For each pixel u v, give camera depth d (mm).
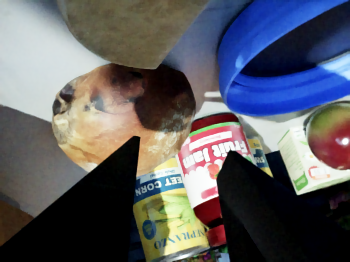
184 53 318
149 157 307
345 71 402
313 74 401
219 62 326
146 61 247
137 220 531
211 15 283
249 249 91
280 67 383
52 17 239
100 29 209
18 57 264
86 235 63
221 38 314
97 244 62
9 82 287
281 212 82
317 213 84
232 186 101
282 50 349
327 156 517
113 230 66
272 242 82
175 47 307
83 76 292
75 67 293
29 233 61
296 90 404
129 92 286
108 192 76
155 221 511
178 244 500
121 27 212
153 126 295
